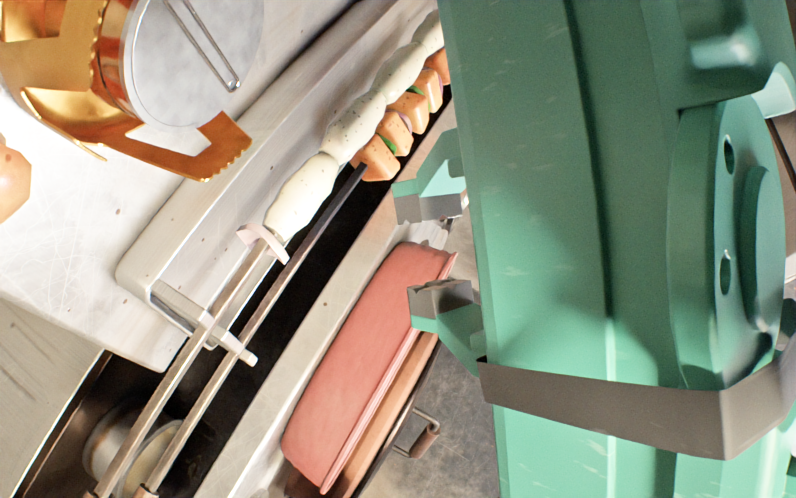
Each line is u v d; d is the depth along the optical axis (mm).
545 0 82
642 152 76
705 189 57
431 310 149
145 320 289
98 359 379
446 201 150
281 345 570
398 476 1184
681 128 64
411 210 148
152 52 126
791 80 68
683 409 64
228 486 341
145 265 235
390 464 1195
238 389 543
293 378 381
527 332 105
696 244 57
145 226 246
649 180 76
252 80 273
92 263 216
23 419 348
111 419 402
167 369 500
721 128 59
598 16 76
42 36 130
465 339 139
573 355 95
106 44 118
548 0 82
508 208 102
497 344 113
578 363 94
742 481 66
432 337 692
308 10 285
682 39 56
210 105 168
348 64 379
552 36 83
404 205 151
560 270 94
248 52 171
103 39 117
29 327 382
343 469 590
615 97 78
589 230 86
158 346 321
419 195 143
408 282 436
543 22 84
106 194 204
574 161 86
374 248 435
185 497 485
